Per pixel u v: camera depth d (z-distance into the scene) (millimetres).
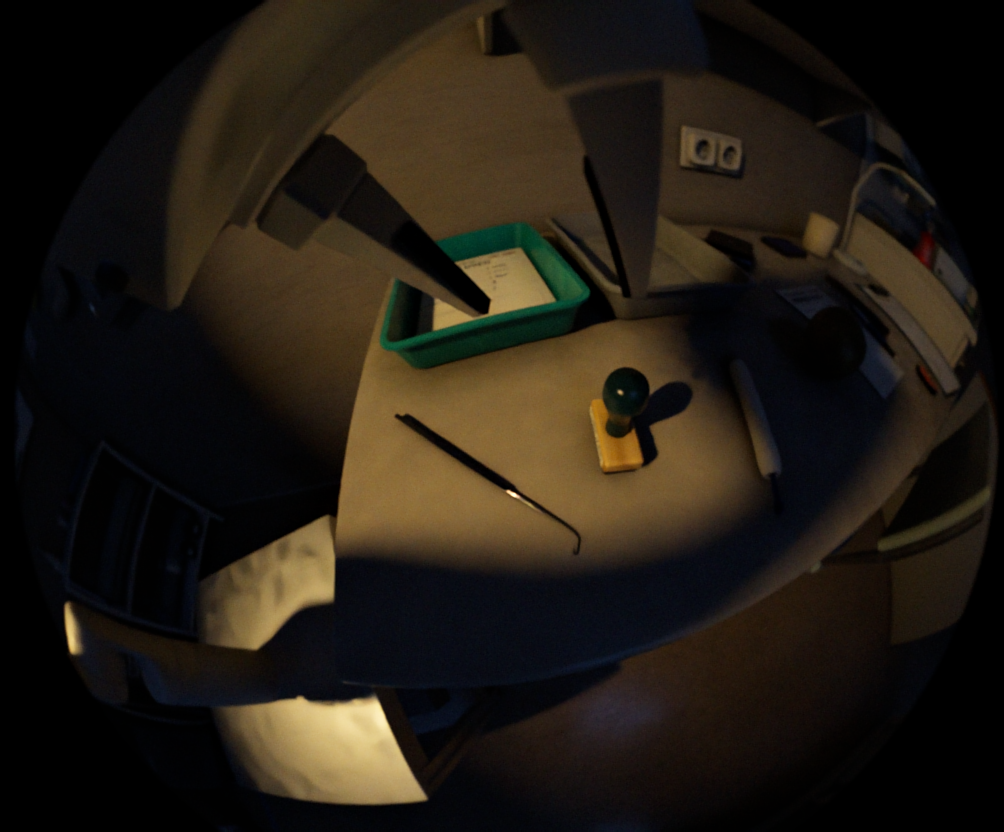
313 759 181
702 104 227
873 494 117
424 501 191
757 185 339
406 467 209
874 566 470
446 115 263
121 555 427
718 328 244
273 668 258
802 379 192
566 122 287
